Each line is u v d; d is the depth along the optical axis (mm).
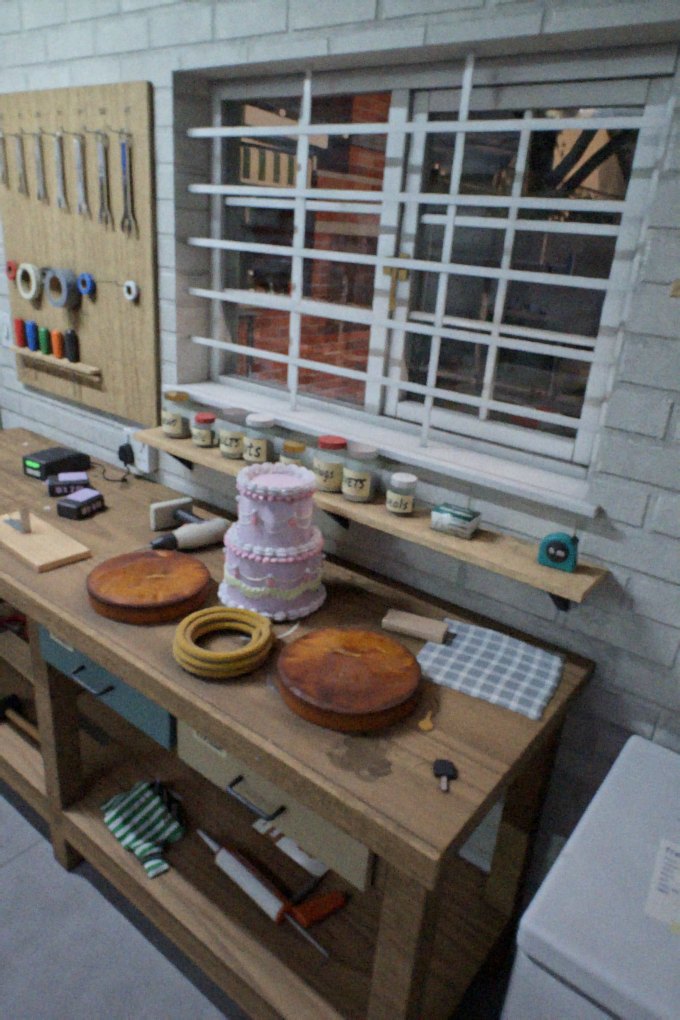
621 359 1222
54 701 1673
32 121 2048
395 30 1322
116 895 1825
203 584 1485
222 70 1652
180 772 1947
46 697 1668
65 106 1939
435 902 1077
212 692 1215
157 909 1591
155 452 2113
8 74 2097
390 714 1154
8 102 2097
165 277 1898
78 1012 1552
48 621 1449
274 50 1499
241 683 1245
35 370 2353
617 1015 864
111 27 1781
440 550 1384
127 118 1799
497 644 1424
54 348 2228
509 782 1109
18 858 1907
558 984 898
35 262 2226
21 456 2281
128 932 1734
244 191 1708
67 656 1494
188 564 1556
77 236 2056
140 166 1815
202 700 1193
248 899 1597
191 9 1608
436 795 1029
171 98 1717
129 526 1833
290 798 1130
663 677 1323
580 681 1328
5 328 2461
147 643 1339
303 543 1448
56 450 2172
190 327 1966
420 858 939
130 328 2013
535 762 1446
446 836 960
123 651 1309
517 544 1399
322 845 1109
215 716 1159
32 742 2013
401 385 1571
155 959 1676
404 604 1553
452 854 968
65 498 1870
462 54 1341
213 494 2009
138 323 1985
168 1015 1560
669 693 1324
